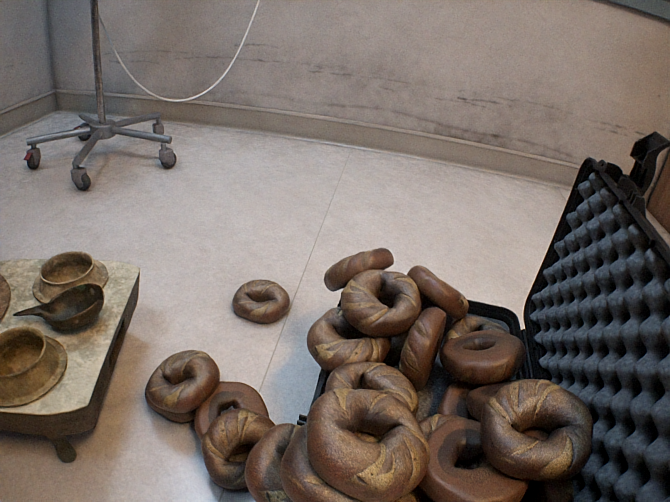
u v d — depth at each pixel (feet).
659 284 1.209
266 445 1.386
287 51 5.346
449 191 5.024
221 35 5.328
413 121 5.607
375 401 1.284
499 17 4.760
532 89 5.142
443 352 1.901
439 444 1.341
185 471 1.897
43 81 5.688
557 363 1.845
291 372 2.516
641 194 1.547
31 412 1.529
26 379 1.567
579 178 1.987
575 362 1.636
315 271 3.389
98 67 4.167
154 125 5.238
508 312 2.435
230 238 3.637
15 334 1.736
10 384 1.531
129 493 1.749
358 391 1.290
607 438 1.234
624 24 4.505
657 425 1.020
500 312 2.459
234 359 2.541
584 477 1.310
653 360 1.154
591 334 1.545
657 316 1.196
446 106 5.438
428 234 4.095
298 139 5.903
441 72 5.223
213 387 2.030
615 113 5.092
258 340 2.700
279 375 2.485
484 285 3.496
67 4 5.262
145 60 5.611
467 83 5.243
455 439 1.364
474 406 1.585
